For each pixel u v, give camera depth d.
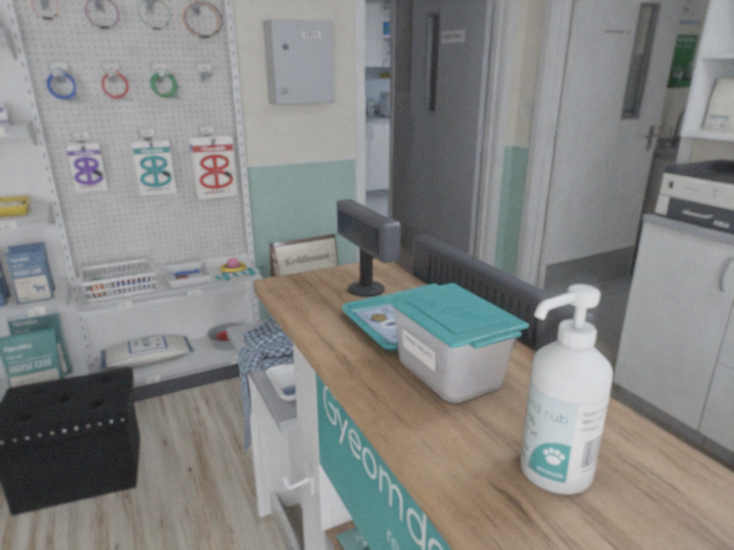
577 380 0.491
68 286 2.438
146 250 2.605
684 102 3.982
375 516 0.875
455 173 3.726
